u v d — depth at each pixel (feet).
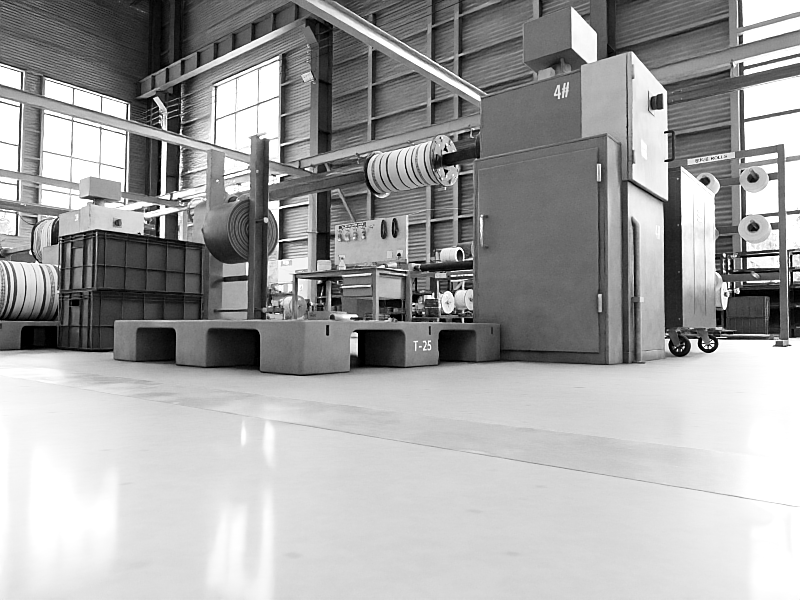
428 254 53.008
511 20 49.272
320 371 4.928
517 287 7.242
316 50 60.587
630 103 6.961
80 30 77.851
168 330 6.772
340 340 5.120
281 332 4.938
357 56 59.582
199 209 13.497
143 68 84.507
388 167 9.834
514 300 7.261
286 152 67.068
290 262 64.775
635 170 6.989
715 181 15.636
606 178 6.626
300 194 11.688
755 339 23.667
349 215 57.171
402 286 23.115
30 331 12.138
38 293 11.154
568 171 6.879
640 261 6.986
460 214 51.511
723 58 28.551
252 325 5.190
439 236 53.131
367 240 24.889
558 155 6.965
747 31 37.741
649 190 7.461
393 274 22.480
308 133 64.821
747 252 33.631
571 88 7.447
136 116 83.563
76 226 16.604
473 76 51.455
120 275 9.067
